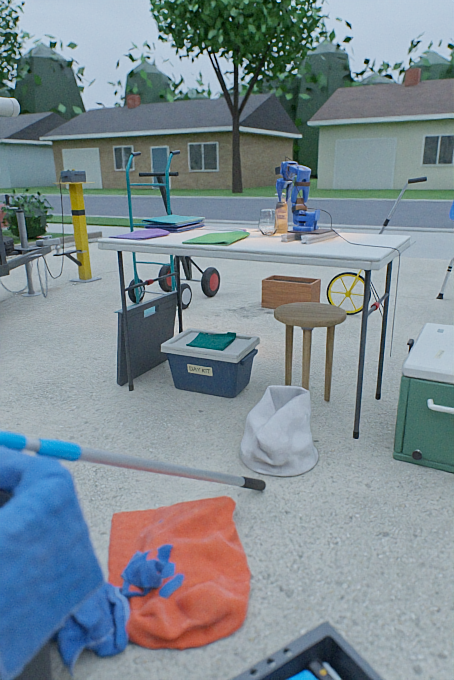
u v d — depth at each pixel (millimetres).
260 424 1839
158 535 1368
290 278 3939
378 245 1913
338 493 1670
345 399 2344
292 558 1395
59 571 824
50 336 3297
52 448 1062
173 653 1127
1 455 908
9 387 2527
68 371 2718
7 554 732
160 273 4312
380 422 2129
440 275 4953
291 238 2040
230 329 3387
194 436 2039
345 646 998
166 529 1400
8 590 730
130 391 2462
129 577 1263
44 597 802
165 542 1342
